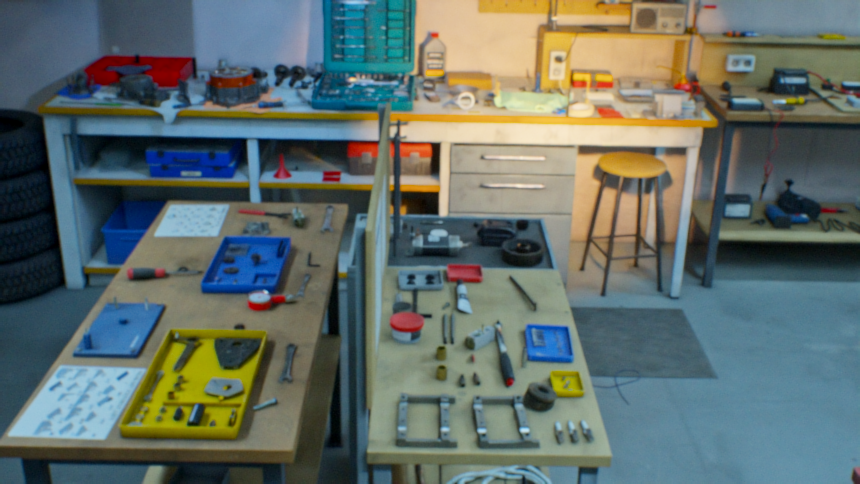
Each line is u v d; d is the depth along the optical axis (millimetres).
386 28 4779
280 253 2829
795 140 5135
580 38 4925
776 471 3452
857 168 5195
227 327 2446
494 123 4353
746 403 3860
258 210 3190
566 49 4697
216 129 4361
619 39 4928
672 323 4468
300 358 2312
